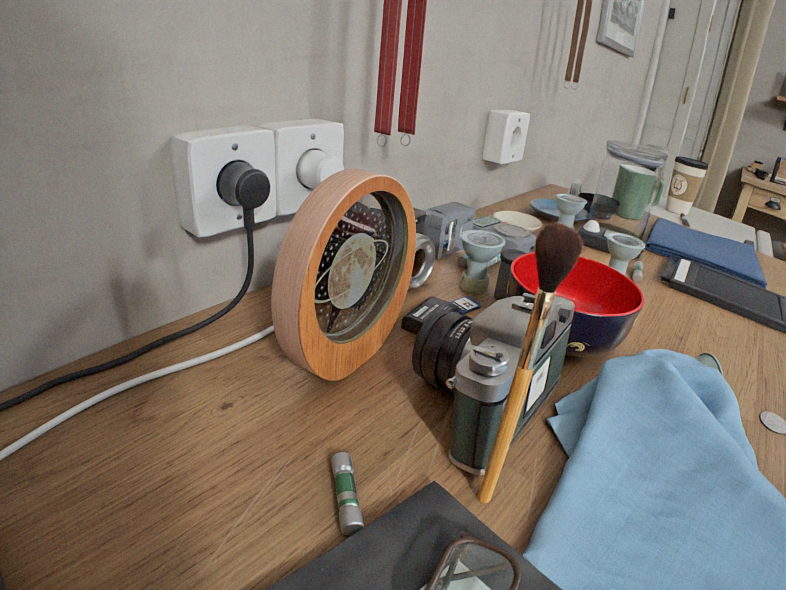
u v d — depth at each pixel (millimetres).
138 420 294
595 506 255
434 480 264
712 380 312
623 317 355
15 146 251
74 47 255
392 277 384
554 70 817
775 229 2660
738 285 572
